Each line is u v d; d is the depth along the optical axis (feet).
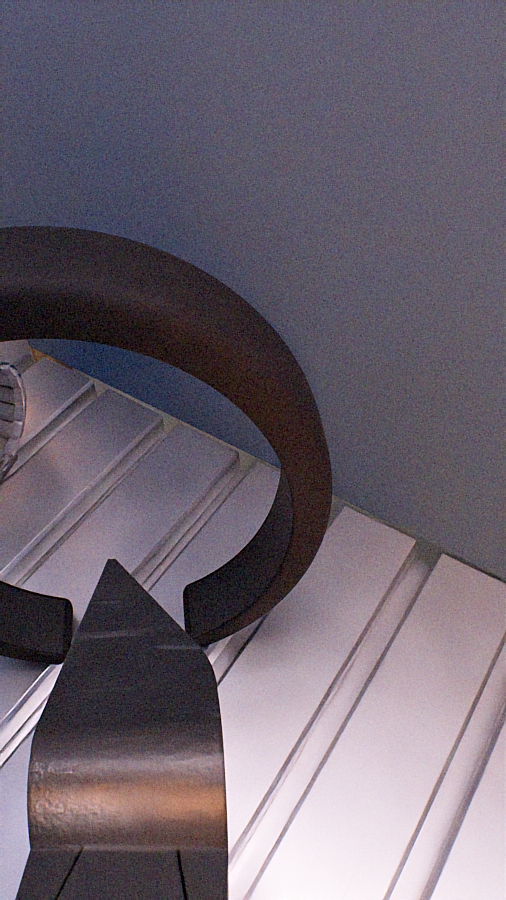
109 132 0.725
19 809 0.692
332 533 0.896
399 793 0.693
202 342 0.448
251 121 0.619
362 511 2.059
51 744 0.225
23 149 0.822
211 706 0.245
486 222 0.557
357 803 0.688
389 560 0.868
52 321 0.421
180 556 0.879
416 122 0.536
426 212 0.581
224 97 0.618
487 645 0.792
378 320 0.688
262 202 0.672
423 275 0.624
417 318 0.659
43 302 0.411
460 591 0.837
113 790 0.218
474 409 0.694
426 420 0.741
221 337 0.451
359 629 0.809
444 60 0.495
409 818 0.678
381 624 0.854
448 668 0.776
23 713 0.773
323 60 0.545
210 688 0.259
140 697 0.253
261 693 0.762
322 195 0.628
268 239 0.699
